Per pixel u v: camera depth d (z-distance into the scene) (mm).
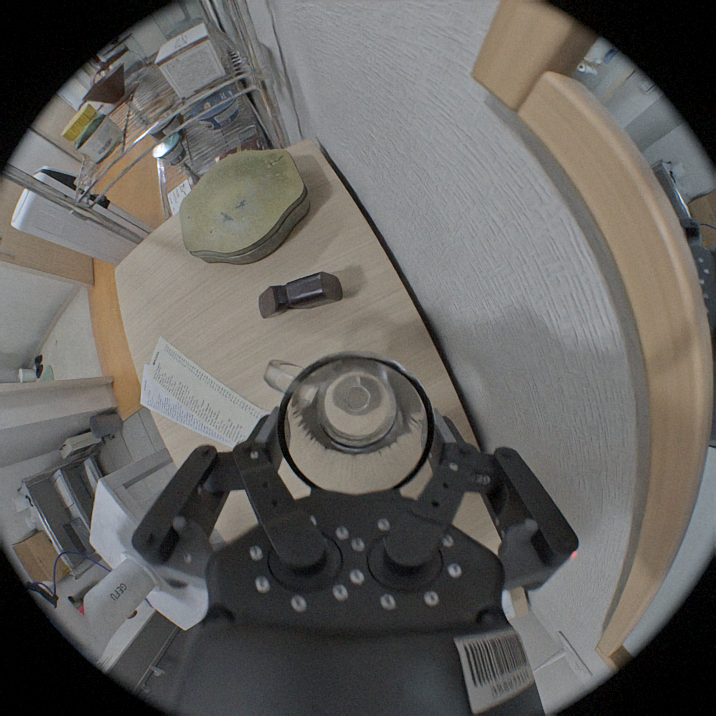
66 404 777
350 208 261
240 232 220
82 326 1197
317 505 73
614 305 59
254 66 150
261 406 263
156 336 261
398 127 118
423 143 110
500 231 102
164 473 1215
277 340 262
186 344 261
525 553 53
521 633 242
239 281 261
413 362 263
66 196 134
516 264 105
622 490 71
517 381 154
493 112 58
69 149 653
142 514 340
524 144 58
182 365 261
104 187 1178
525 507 65
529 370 134
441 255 175
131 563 284
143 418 1210
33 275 675
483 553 52
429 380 263
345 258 261
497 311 142
